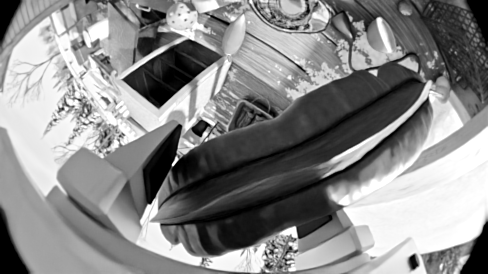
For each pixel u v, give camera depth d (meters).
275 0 0.174
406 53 0.128
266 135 0.054
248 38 0.281
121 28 0.823
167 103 0.737
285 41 0.252
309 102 0.053
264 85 1.286
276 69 0.312
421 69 0.120
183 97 0.822
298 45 0.246
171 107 0.748
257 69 0.334
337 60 0.228
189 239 0.051
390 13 0.103
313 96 0.054
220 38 0.307
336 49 0.213
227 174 0.054
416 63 0.122
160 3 0.439
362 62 0.200
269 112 1.442
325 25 0.124
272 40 0.263
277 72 0.316
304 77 0.293
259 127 0.057
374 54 0.175
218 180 0.052
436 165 0.098
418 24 0.074
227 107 1.763
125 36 0.890
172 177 0.059
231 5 0.232
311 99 0.053
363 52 0.186
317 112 0.050
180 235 0.053
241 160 0.053
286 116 0.056
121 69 1.399
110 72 1.911
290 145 0.051
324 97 0.051
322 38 0.212
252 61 0.323
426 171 0.120
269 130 0.054
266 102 1.428
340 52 0.213
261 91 1.353
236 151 0.055
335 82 0.053
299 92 0.328
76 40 1.520
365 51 0.182
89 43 1.013
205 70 0.940
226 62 1.127
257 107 1.372
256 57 0.310
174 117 0.864
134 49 1.006
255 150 0.054
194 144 2.450
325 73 0.261
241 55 0.323
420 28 0.075
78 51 1.514
